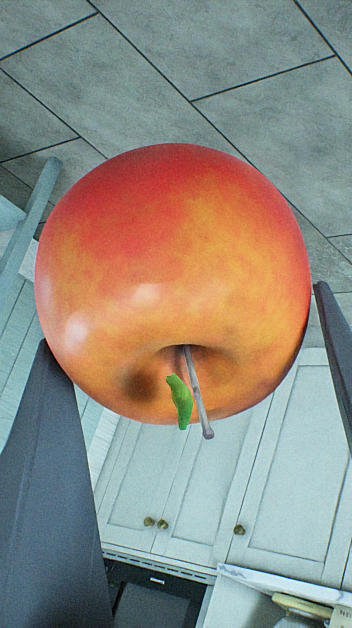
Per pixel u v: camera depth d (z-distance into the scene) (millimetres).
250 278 148
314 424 2542
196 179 153
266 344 157
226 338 152
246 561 2452
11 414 2818
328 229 2211
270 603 2651
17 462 159
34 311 2903
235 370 163
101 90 1950
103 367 157
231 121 1902
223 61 1718
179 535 2688
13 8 1773
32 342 2892
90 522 183
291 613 2548
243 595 2557
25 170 2444
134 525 2848
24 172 2458
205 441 2817
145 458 2976
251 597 2584
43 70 1949
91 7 1692
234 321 149
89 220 153
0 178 2544
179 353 169
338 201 2070
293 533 2400
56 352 164
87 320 150
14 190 2591
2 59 1963
